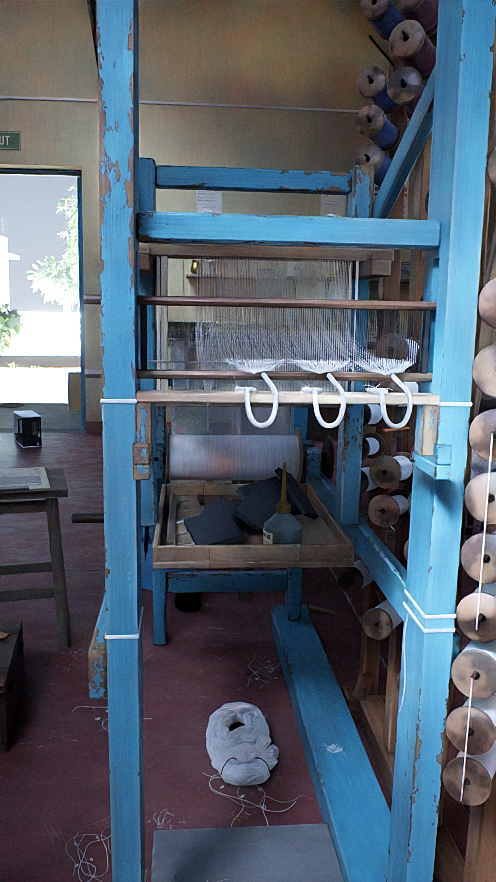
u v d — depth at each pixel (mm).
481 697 896
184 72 5657
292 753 1693
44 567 2392
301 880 1248
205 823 1451
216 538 1412
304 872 1266
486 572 873
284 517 1393
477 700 947
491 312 823
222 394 887
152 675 2049
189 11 5580
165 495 1783
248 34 5645
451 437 920
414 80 1227
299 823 1456
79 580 2762
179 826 1441
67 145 5681
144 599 2593
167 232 876
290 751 1701
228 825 1447
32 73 5565
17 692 1860
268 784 1578
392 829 1104
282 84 5733
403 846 1047
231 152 5794
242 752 1592
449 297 888
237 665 2118
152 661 2131
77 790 1544
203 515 1498
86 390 6033
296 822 1459
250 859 1295
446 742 1317
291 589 2242
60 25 5520
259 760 1591
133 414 881
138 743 959
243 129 5770
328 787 1463
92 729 1774
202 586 2242
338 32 5697
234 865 1280
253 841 1341
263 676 2056
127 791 971
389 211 1347
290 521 1391
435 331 928
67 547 3144
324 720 1709
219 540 1404
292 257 1293
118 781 967
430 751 998
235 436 1969
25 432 5555
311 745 1610
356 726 1810
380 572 1336
